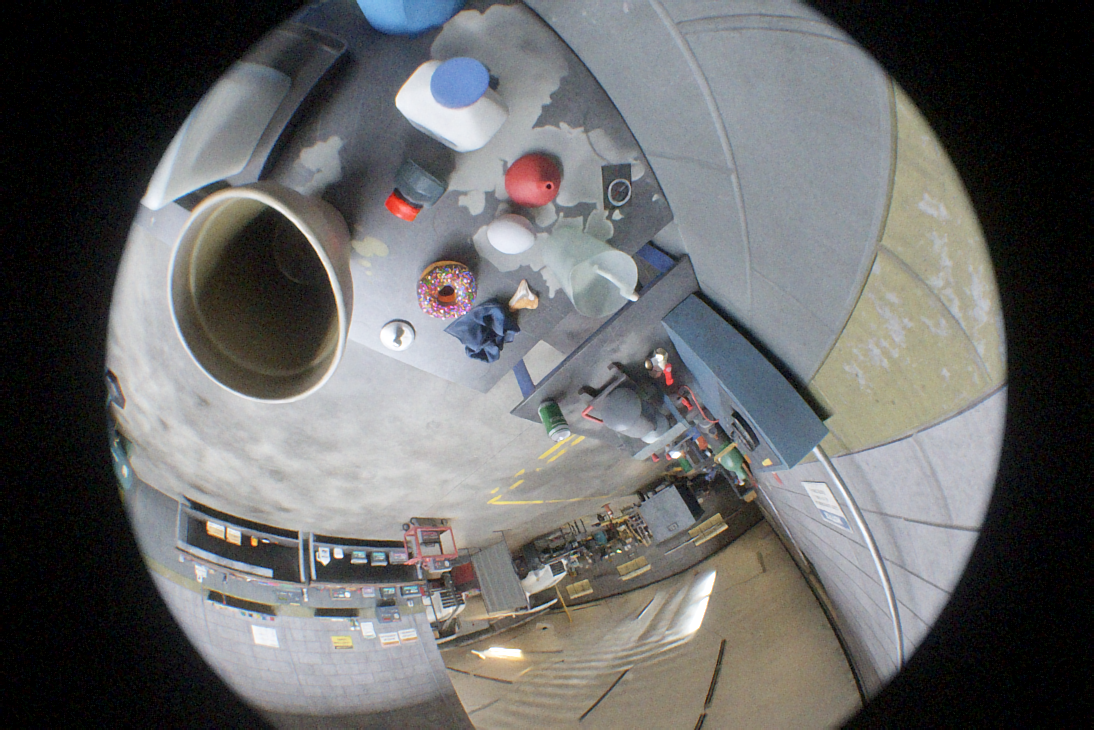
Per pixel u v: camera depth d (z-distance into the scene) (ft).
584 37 0.491
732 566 25.915
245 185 0.220
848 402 0.949
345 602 7.818
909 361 0.379
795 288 0.949
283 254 0.767
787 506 5.189
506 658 24.309
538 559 25.642
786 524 7.613
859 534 1.206
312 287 0.957
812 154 0.349
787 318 1.197
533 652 25.189
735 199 0.885
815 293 0.819
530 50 0.578
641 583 45.604
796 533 5.901
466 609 34.032
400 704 4.747
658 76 0.534
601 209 1.372
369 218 0.931
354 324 1.271
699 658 10.217
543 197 1.127
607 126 0.989
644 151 1.155
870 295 0.481
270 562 5.836
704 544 41.720
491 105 0.446
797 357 1.344
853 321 0.649
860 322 0.606
